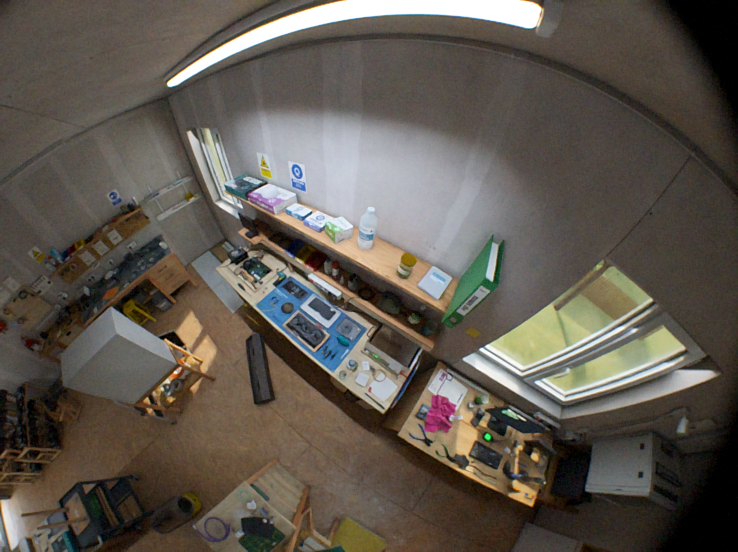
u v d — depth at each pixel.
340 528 0.985
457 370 1.363
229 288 2.817
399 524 1.014
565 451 0.787
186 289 2.800
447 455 0.964
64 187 1.143
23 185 0.728
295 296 1.675
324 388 1.964
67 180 1.143
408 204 0.842
